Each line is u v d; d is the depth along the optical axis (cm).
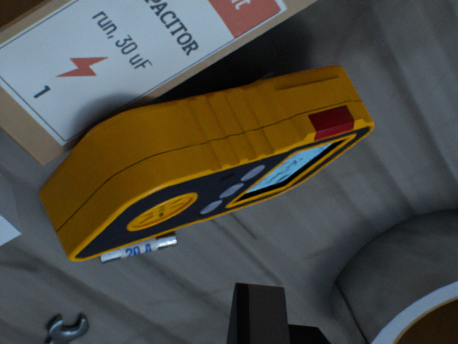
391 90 42.4
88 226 31.0
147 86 30.4
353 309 50.1
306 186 45.3
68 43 28.2
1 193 29.8
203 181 31.6
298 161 37.2
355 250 50.5
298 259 49.4
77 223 31.5
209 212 37.4
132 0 27.9
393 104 43.1
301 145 33.5
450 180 48.7
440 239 48.7
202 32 29.5
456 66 42.6
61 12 27.4
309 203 46.3
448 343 54.7
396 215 49.4
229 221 45.4
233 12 29.3
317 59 39.6
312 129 33.6
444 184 48.8
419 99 43.4
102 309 47.2
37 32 27.6
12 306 44.8
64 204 31.9
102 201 30.1
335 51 39.6
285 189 41.0
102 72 29.4
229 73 38.6
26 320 45.9
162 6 28.4
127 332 49.3
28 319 45.9
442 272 47.3
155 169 29.3
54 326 46.2
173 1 28.4
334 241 49.3
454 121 45.4
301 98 34.1
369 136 44.2
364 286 49.5
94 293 46.1
